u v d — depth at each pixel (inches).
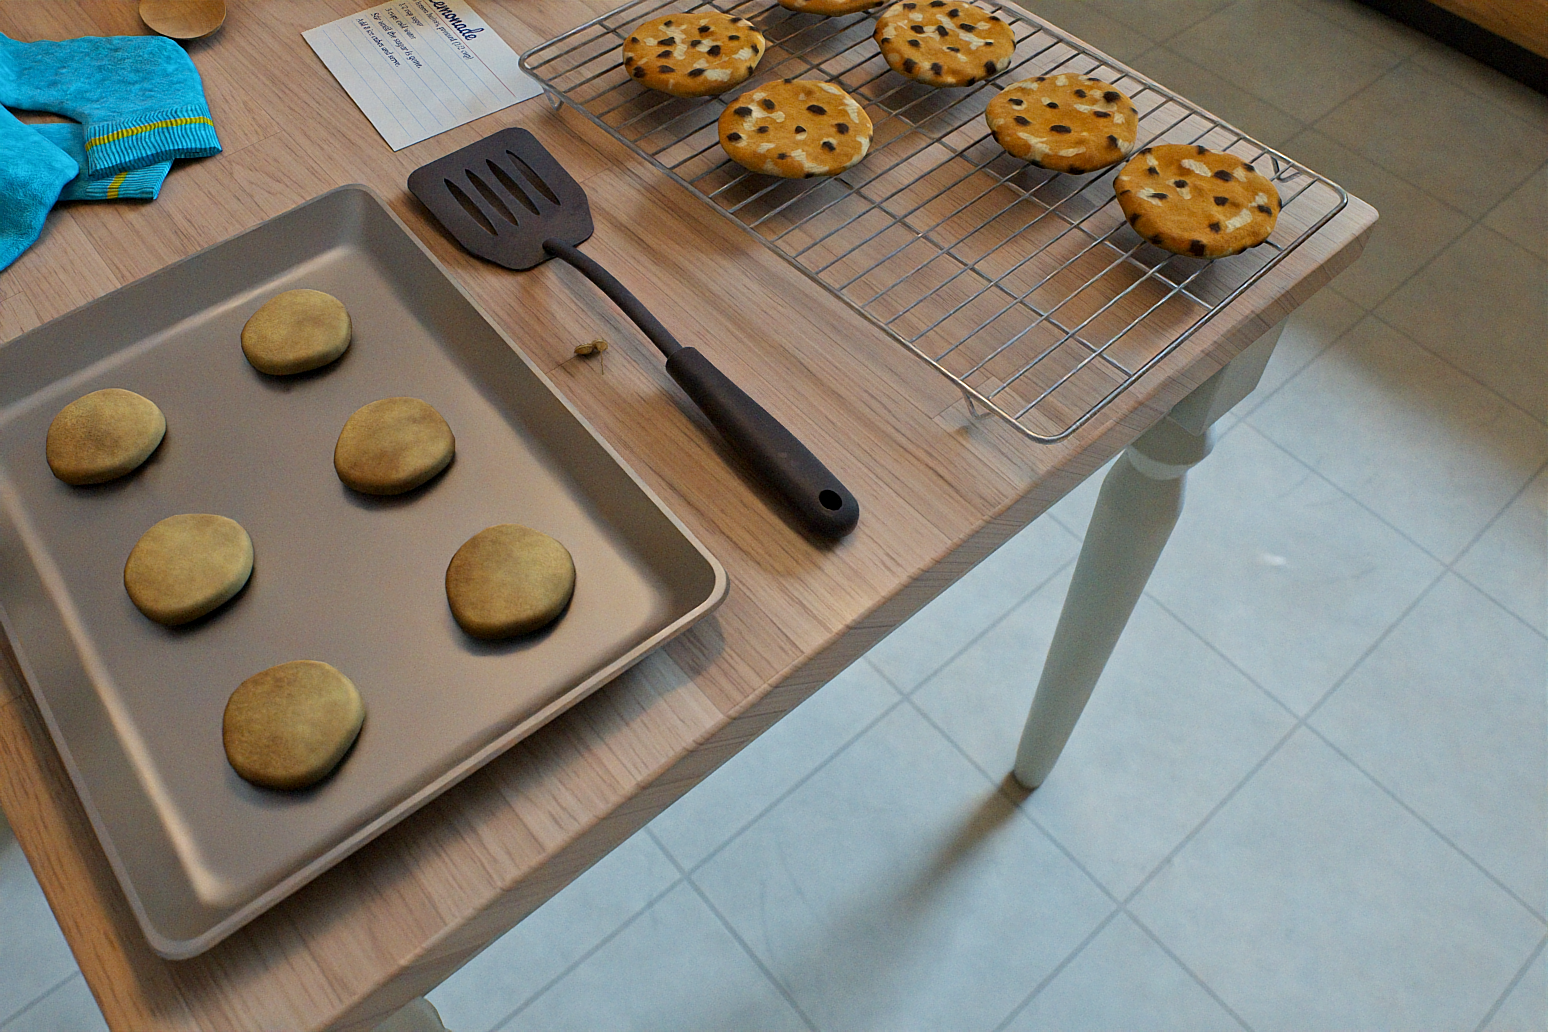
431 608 19.35
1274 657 52.17
